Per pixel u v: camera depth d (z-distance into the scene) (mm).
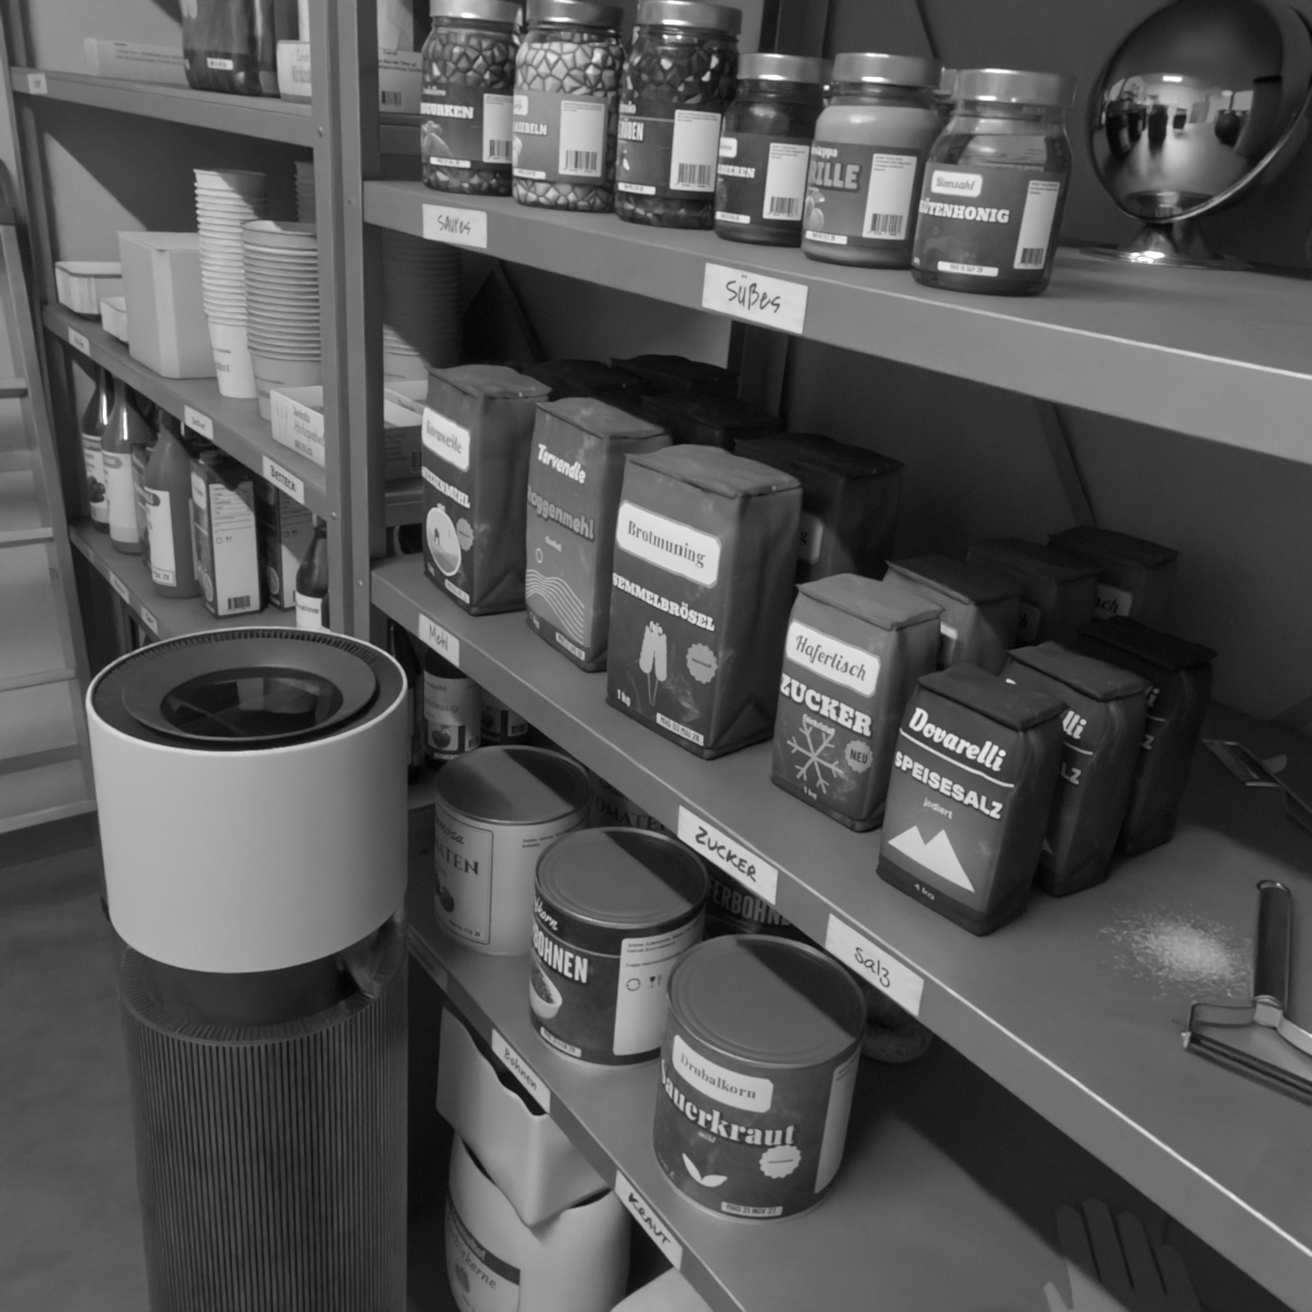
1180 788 793
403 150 1102
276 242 1357
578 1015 1062
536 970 1090
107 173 2057
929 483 1266
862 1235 941
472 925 1203
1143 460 1073
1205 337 529
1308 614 986
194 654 1046
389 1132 1128
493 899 1185
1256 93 798
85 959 2143
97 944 2182
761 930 1150
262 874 931
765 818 803
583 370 1103
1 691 2037
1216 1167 558
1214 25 802
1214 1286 928
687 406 1017
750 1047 901
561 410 964
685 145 822
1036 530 1173
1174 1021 630
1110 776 714
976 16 1129
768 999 951
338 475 1174
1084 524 1113
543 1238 1282
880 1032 1114
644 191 838
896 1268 917
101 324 1903
